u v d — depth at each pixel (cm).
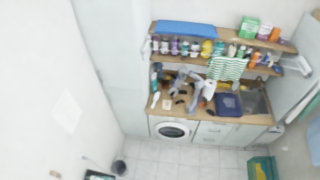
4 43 49.2
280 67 155.4
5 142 52.4
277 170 176.2
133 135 244.5
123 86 146.7
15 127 58.7
